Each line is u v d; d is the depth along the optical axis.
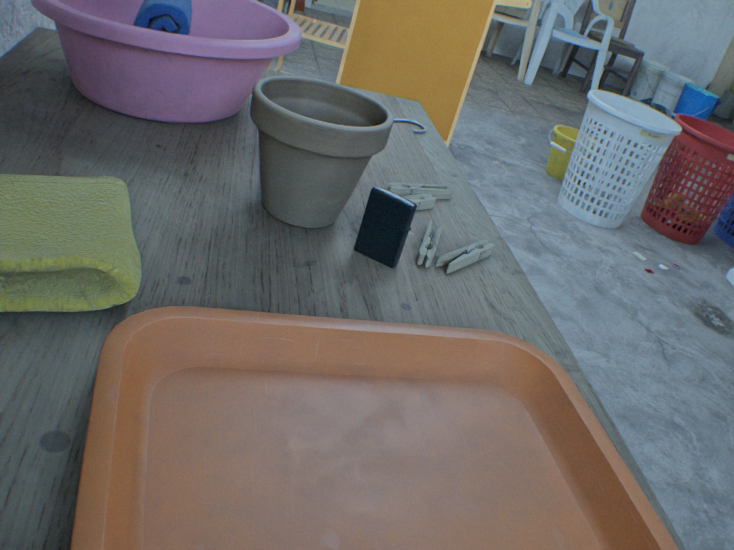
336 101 0.561
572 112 4.565
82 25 0.541
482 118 3.762
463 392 0.406
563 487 0.357
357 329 0.395
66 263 0.357
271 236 0.510
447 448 0.361
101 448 0.272
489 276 0.550
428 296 0.497
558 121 4.219
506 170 3.101
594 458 0.359
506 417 0.396
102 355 0.318
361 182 0.643
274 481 0.310
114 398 0.297
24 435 0.293
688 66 6.040
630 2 5.377
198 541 0.271
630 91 5.623
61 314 0.370
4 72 0.647
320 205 0.517
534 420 0.400
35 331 0.353
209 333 0.366
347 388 0.381
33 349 0.341
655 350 2.040
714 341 2.203
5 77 0.637
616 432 0.416
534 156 3.416
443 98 2.783
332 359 0.391
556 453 0.378
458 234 0.602
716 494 1.523
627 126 2.559
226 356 0.371
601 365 1.882
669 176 2.871
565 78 5.640
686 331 2.209
